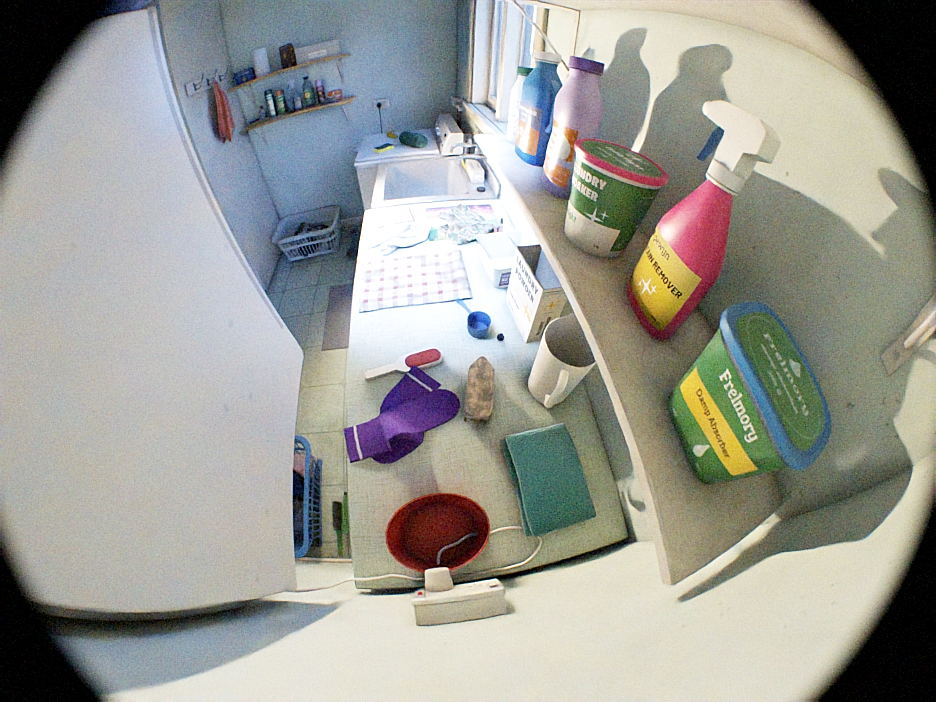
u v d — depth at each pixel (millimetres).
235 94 1245
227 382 319
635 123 351
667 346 295
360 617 303
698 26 133
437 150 1496
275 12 832
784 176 147
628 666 98
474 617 275
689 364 282
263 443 385
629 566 333
